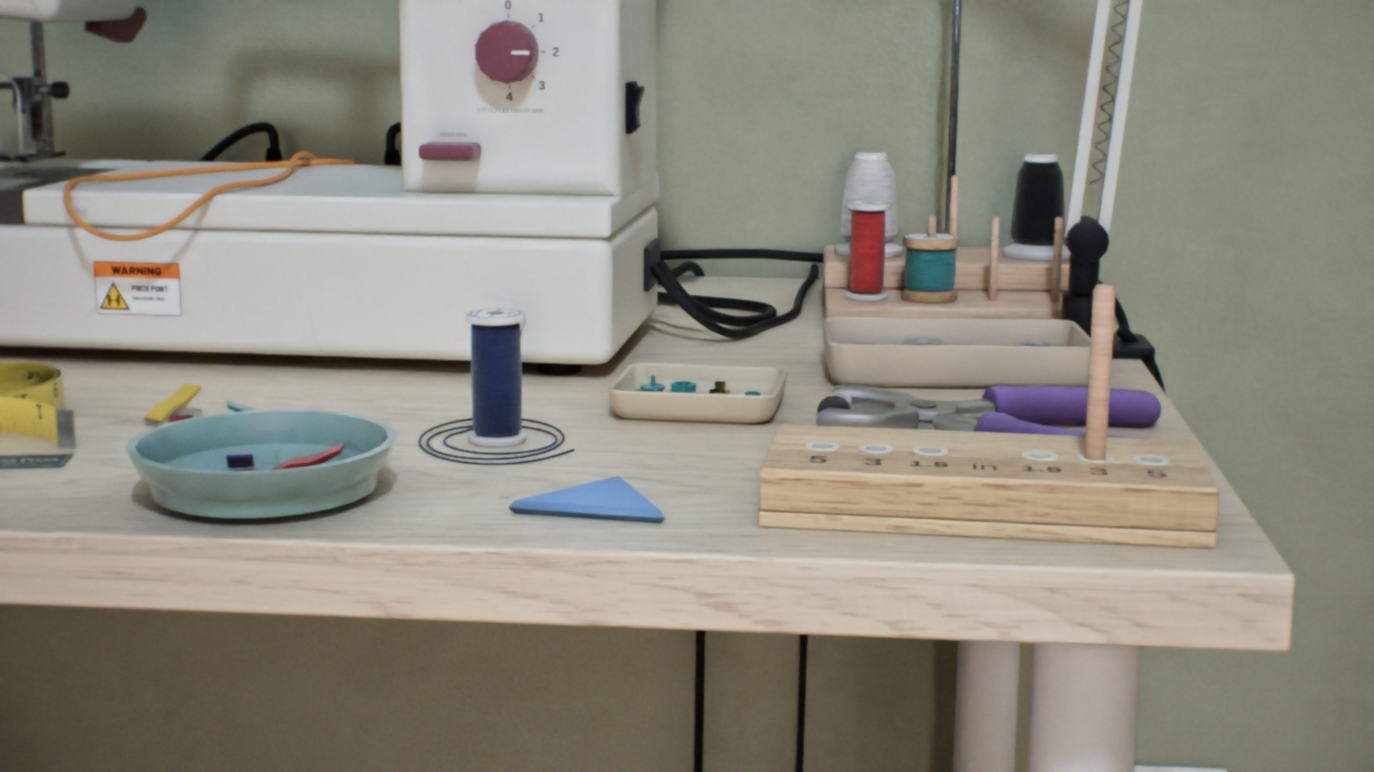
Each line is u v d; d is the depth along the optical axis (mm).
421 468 740
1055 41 1195
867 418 767
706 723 1317
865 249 1047
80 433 793
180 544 648
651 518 666
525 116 903
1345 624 1259
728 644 1303
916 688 1297
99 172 1007
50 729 1367
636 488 712
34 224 924
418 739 1341
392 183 960
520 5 892
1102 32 948
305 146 1256
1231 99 1193
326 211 901
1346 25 1176
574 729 1328
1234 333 1224
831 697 1304
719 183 1235
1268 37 1182
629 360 953
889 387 893
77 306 928
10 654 1357
